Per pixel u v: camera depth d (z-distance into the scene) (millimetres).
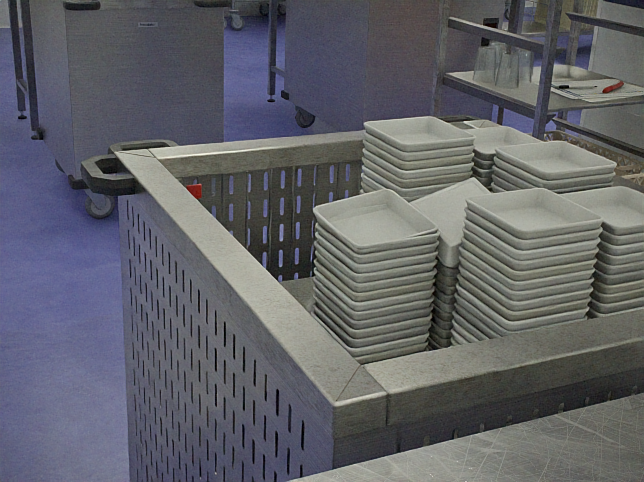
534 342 1034
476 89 2841
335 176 1843
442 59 2964
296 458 1020
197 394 1352
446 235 1293
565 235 1166
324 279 1320
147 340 1597
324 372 954
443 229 1303
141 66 3643
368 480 822
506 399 1004
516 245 1153
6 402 2563
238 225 1790
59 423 2478
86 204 3820
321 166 1821
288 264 1870
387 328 1291
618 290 1246
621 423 925
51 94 3947
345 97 4591
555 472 845
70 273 3361
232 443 1227
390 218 1349
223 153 1662
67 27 3474
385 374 955
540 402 1028
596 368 1041
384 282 1256
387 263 1247
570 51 3189
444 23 2920
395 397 929
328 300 1321
